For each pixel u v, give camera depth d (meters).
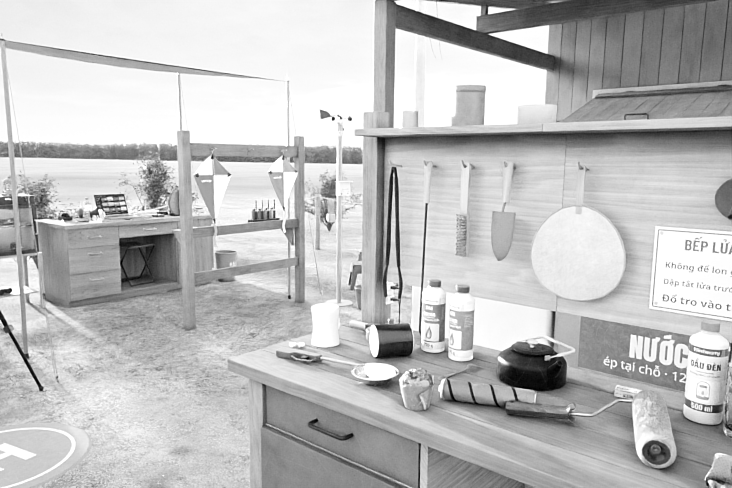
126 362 4.173
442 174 1.889
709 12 4.512
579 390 1.533
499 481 1.666
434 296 1.784
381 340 1.724
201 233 4.996
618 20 4.922
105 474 2.711
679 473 1.134
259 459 1.758
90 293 5.718
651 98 4.576
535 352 1.551
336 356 1.771
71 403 3.480
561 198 1.649
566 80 5.244
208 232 5.048
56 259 5.702
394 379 1.591
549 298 1.702
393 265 2.054
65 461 2.815
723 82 4.489
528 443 1.242
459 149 1.841
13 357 4.261
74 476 2.693
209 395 3.608
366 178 2.041
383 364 1.632
